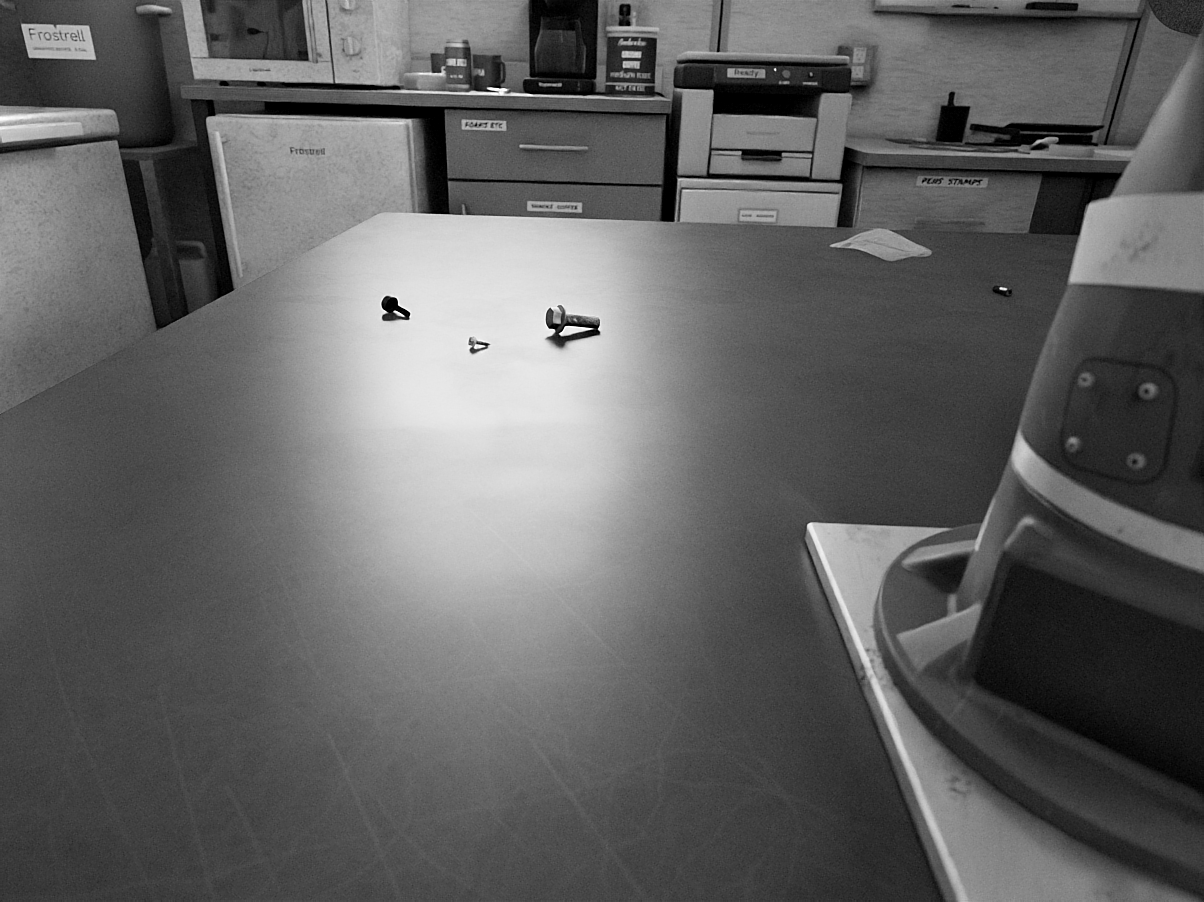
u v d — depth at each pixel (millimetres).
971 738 267
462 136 1989
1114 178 2478
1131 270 240
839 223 2123
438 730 293
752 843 253
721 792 271
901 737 280
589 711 304
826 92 1954
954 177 1928
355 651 332
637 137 1979
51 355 1635
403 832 253
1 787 265
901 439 549
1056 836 244
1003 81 2373
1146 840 232
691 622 356
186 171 2544
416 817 259
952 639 299
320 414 562
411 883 238
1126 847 234
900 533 409
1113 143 2434
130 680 313
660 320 809
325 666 323
